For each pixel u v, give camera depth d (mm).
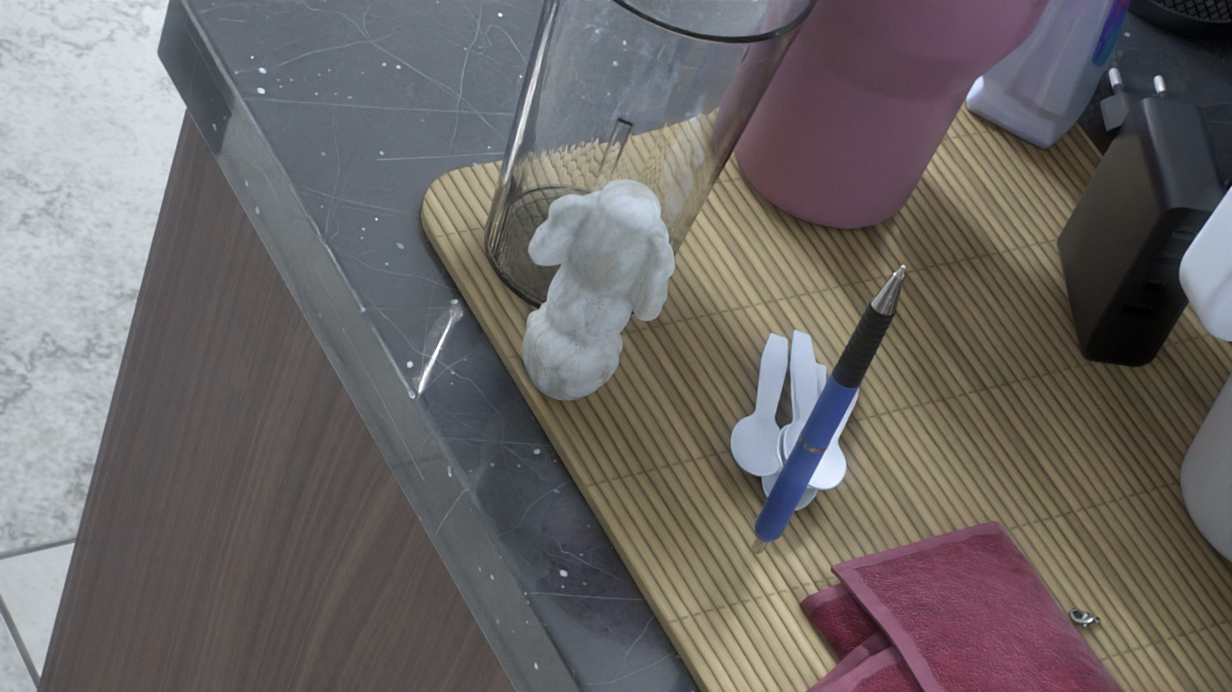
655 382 1106
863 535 1085
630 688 1018
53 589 1972
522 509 1056
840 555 1076
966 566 1071
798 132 1152
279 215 1140
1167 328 1166
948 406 1139
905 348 1153
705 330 1130
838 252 1178
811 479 1079
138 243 2189
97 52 2304
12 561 1978
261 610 1248
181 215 1242
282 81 1162
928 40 1093
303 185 1129
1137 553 1116
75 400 2079
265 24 1180
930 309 1171
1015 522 1110
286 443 1197
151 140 2260
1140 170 1140
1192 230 1127
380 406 1099
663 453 1084
